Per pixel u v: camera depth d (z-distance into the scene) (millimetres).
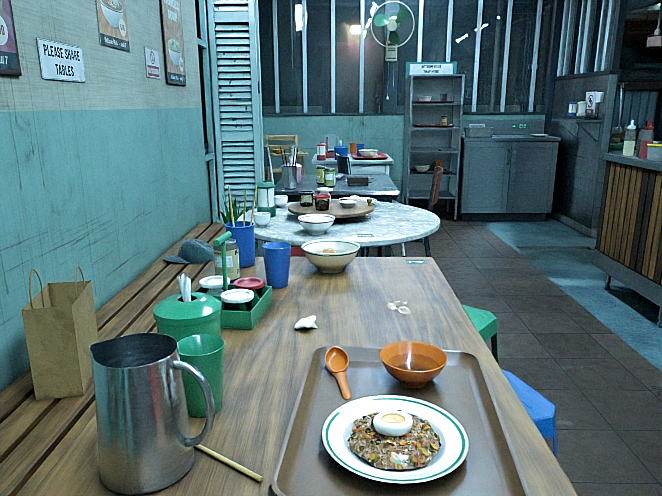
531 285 3693
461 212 5625
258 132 4098
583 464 1862
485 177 5530
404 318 1200
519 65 6714
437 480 679
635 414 2159
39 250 1686
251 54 3953
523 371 2509
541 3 5591
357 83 8116
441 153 5965
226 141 4146
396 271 1537
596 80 4838
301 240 1902
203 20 3855
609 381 2415
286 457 702
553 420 1357
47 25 1733
